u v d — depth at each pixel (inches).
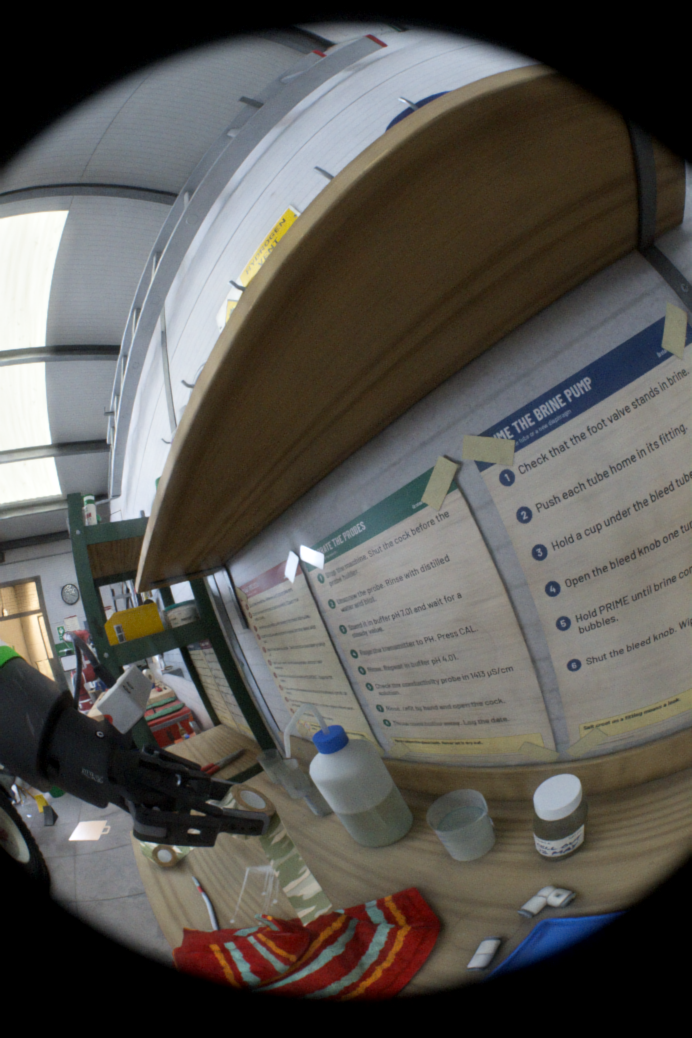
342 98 6.78
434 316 5.43
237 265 16.35
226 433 6.67
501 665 8.25
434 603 9.81
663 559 4.74
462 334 6.34
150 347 35.27
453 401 8.56
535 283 4.85
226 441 6.99
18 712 2.96
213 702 31.95
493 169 1.99
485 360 7.62
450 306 5.22
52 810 23.72
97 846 19.71
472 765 9.12
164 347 28.79
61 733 3.82
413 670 10.70
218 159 12.22
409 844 7.15
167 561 14.04
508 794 7.43
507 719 8.07
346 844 8.08
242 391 5.57
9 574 91.28
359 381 6.94
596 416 5.73
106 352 58.16
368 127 7.09
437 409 8.97
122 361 41.38
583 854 2.54
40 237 18.00
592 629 6.23
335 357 5.76
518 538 7.69
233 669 23.13
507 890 2.78
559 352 6.10
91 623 16.73
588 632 6.31
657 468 4.72
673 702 3.87
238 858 7.36
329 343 5.28
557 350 6.13
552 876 2.40
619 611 5.66
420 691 10.56
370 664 12.23
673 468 4.37
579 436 6.15
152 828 3.17
